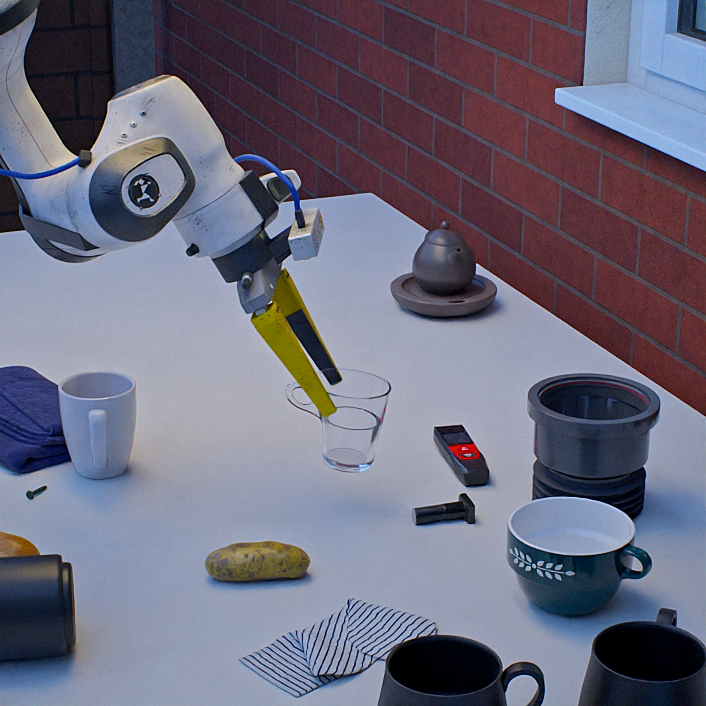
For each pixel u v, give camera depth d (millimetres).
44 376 2167
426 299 2354
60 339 2288
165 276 2531
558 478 1796
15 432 1955
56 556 1535
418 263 2371
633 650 1481
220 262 1724
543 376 2179
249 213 1701
